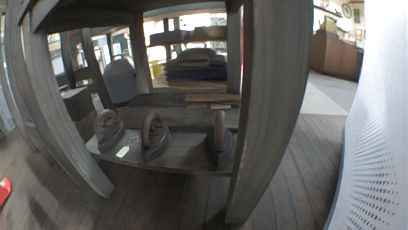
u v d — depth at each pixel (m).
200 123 0.533
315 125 0.813
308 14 0.089
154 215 0.417
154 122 0.555
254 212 0.411
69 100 0.434
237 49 0.660
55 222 0.257
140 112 0.637
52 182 0.438
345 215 0.156
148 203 0.459
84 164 0.359
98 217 0.365
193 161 0.375
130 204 0.446
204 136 0.466
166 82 1.146
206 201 0.471
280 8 0.093
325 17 1.742
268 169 0.208
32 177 0.400
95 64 0.636
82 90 0.502
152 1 0.482
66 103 0.447
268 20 0.103
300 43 0.108
